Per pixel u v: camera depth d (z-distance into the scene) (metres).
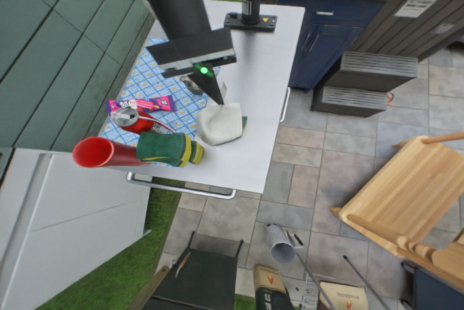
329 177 1.144
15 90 0.757
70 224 0.578
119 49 1.210
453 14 0.734
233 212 1.111
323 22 0.689
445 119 1.220
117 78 1.255
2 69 0.705
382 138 1.201
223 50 0.119
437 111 1.238
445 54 1.359
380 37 0.904
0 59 0.693
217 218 1.105
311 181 1.142
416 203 0.888
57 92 0.913
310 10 0.648
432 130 1.202
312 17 0.675
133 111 0.202
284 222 1.083
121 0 1.132
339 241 1.044
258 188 0.280
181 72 0.133
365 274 0.994
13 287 0.438
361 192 0.926
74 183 0.586
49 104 0.892
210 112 0.240
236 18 0.364
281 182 1.148
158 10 0.099
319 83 1.225
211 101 0.326
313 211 1.095
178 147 0.186
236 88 0.331
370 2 0.588
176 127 0.310
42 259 0.500
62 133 0.988
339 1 0.600
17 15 0.708
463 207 1.066
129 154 0.226
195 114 0.315
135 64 0.355
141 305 0.748
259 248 1.050
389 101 1.245
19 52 0.740
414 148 0.963
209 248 1.060
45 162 0.508
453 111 1.234
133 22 1.267
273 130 0.306
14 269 0.443
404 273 0.988
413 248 0.533
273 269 1.005
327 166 1.164
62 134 0.989
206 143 0.299
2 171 0.411
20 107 0.787
